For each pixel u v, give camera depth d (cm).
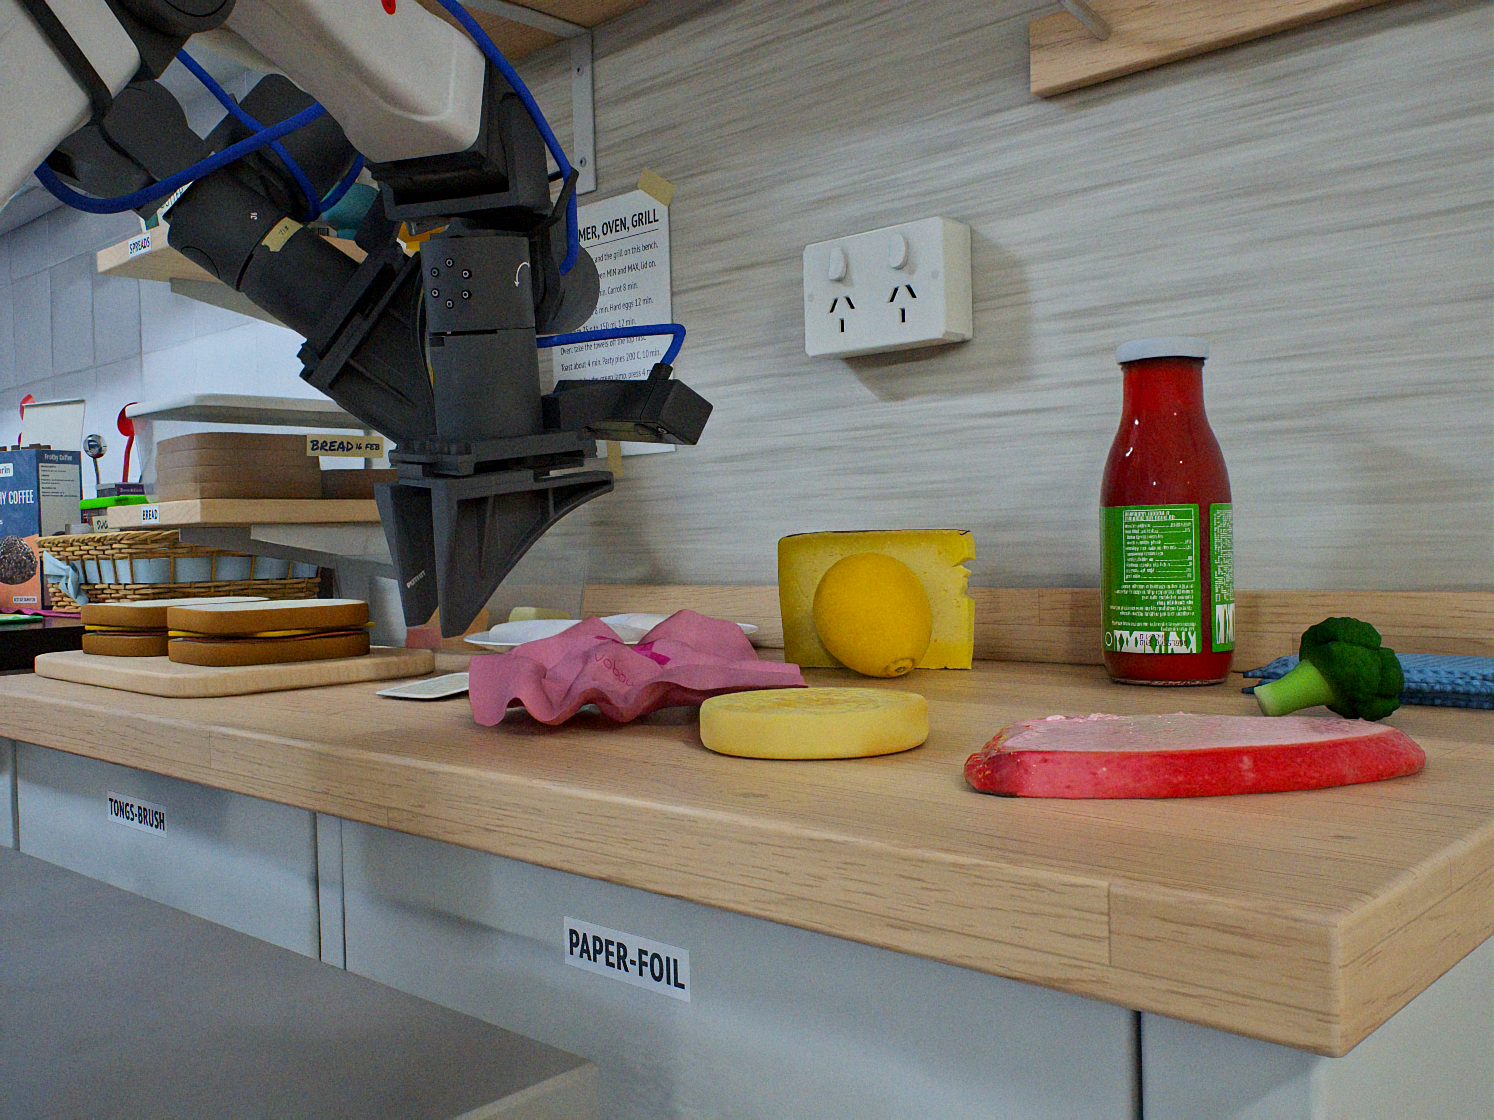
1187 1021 29.8
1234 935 28.9
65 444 148.8
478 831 48.0
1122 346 68.9
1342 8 68.8
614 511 110.6
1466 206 66.1
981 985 36.1
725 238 100.7
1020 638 82.1
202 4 46.1
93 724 72.1
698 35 101.9
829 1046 39.9
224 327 155.2
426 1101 26.6
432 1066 28.4
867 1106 38.9
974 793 41.4
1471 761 44.7
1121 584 67.9
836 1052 39.7
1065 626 80.0
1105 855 33.2
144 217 82.0
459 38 64.5
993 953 33.2
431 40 63.0
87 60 42.8
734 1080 42.7
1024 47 82.7
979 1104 36.3
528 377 71.1
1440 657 62.3
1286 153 72.0
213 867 67.7
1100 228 79.6
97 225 179.1
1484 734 50.2
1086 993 31.5
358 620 82.8
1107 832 35.7
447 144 65.1
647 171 105.9
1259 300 73.2
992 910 33.1
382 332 79.7
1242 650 72.6
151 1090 27.5
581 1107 28.0
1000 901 33.0
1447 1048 40.1
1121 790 39.9
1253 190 73.3
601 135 110.0
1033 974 32.4
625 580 109.9
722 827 39.5
